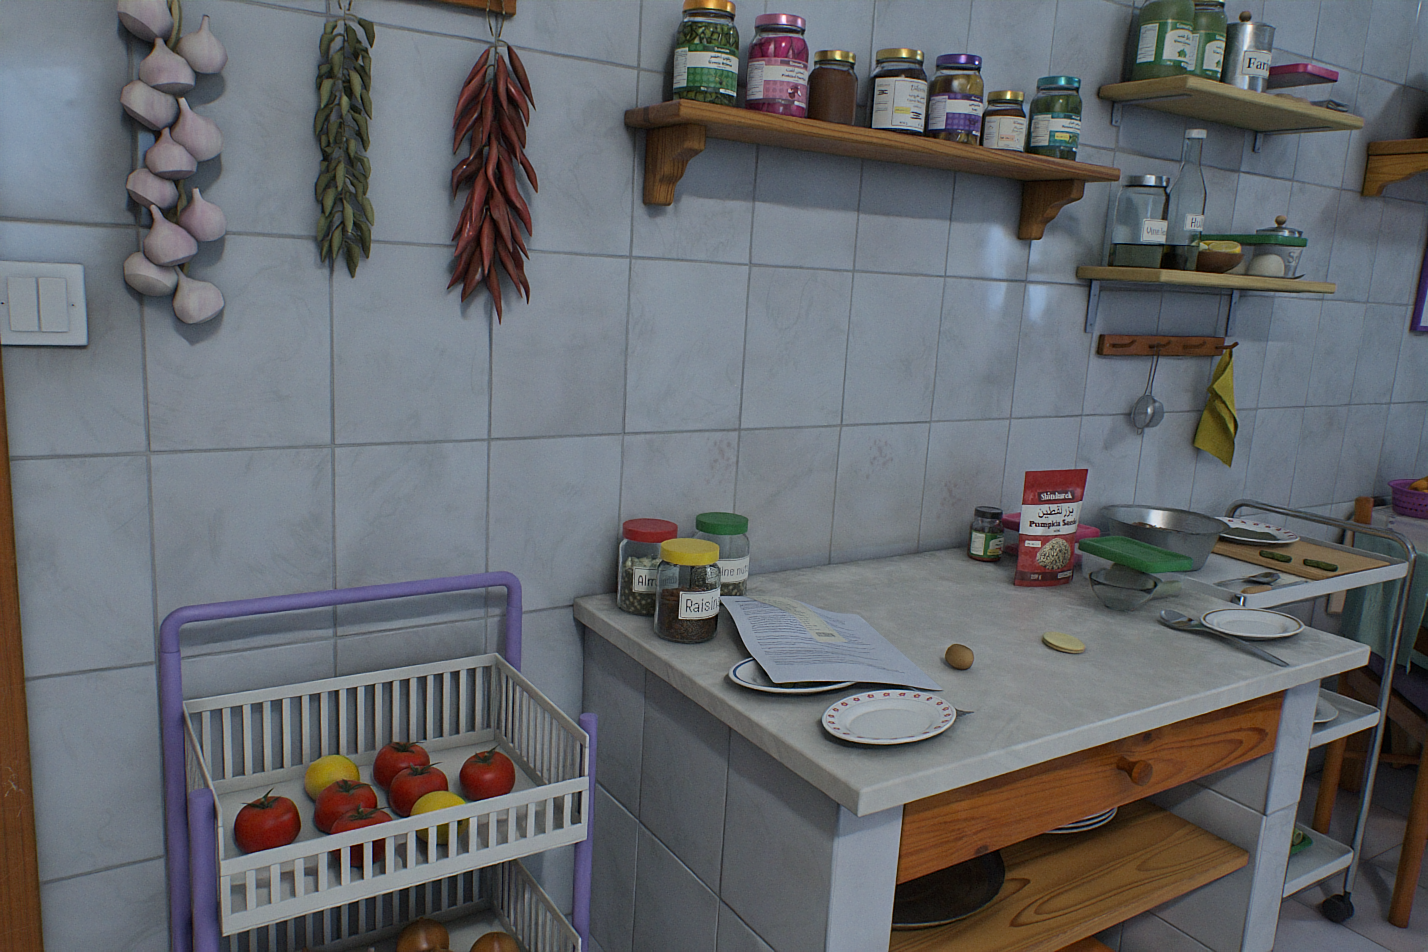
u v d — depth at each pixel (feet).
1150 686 4.326
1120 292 6.771
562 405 4.811
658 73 4.755
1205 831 5.369
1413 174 7.808
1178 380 7.283
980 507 6.171
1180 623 5.131
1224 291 7.371
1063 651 4.663
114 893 4.172
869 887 3.665
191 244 3.704
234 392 4.057
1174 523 6.877
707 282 5.099
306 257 4.103
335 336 4.218
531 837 3.928
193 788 3.846
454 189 4.271
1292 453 8.260
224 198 3.911
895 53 5.034
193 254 3.730
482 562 4.748
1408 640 7.204
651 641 4.500
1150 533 6.353
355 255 4.086
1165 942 5.626
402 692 4.661
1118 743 4.326
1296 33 7.245
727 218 5.091
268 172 3.974
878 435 5.887
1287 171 7.500
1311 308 8.009
